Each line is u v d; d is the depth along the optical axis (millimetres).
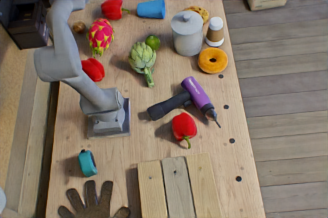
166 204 951
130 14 1314
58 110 1130
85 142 1065
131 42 1246
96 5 1354
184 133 985
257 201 934
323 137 1956
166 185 938
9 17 820
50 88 1233
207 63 1127
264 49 2292
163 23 1278
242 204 933
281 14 2429
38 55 617
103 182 997
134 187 982
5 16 801
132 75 1174
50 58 614
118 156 1033
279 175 1871
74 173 1018
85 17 1327
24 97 1018
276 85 2149
